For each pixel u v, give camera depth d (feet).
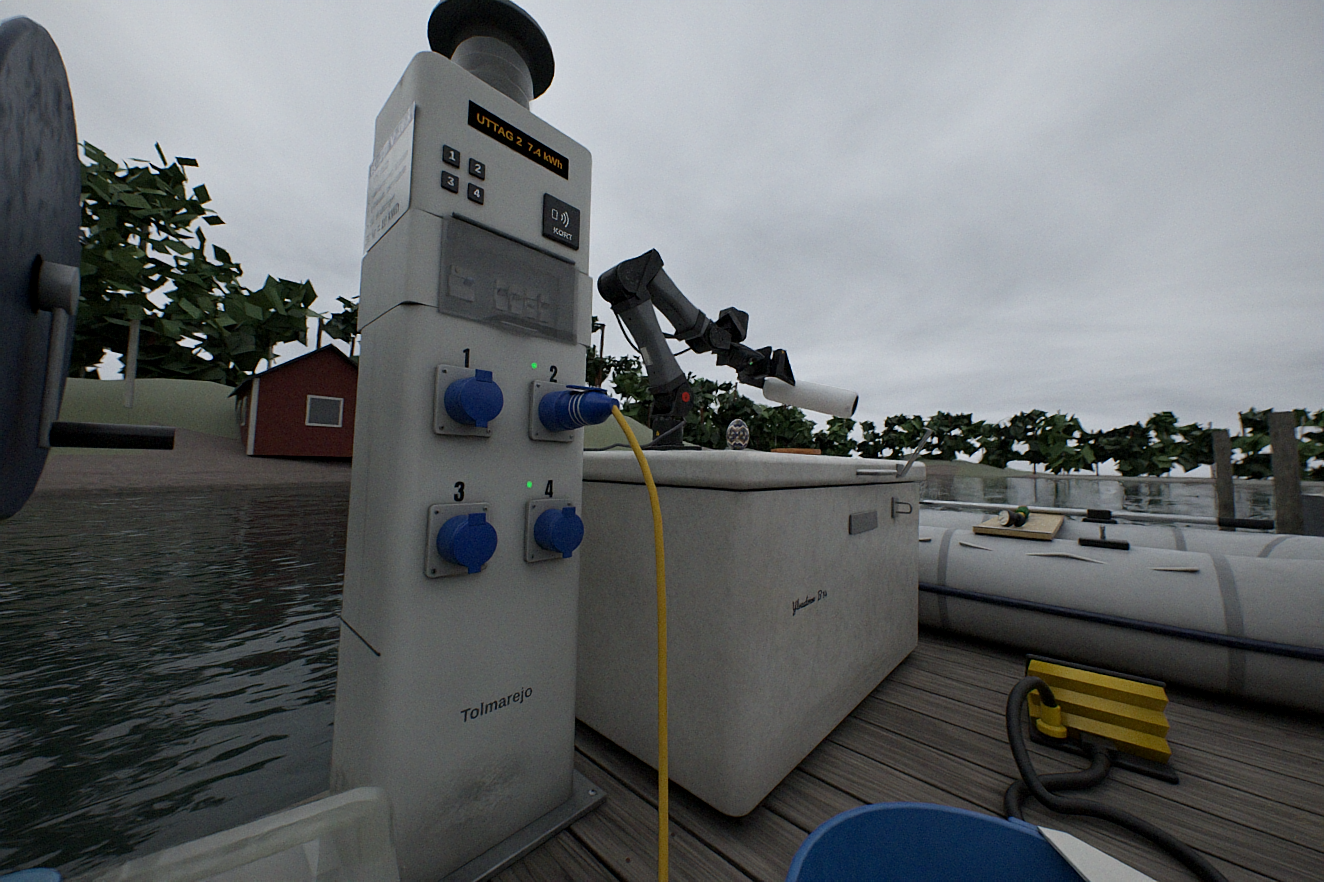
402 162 2.016
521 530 2.205
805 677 2.625
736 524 2.215
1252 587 3.402
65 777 4.567
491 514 2.098
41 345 1.580
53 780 4.522
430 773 1.867
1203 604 3.484
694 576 2.357
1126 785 2.602
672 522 2.475
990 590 4.348
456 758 1.944
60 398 1.891
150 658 7.252
